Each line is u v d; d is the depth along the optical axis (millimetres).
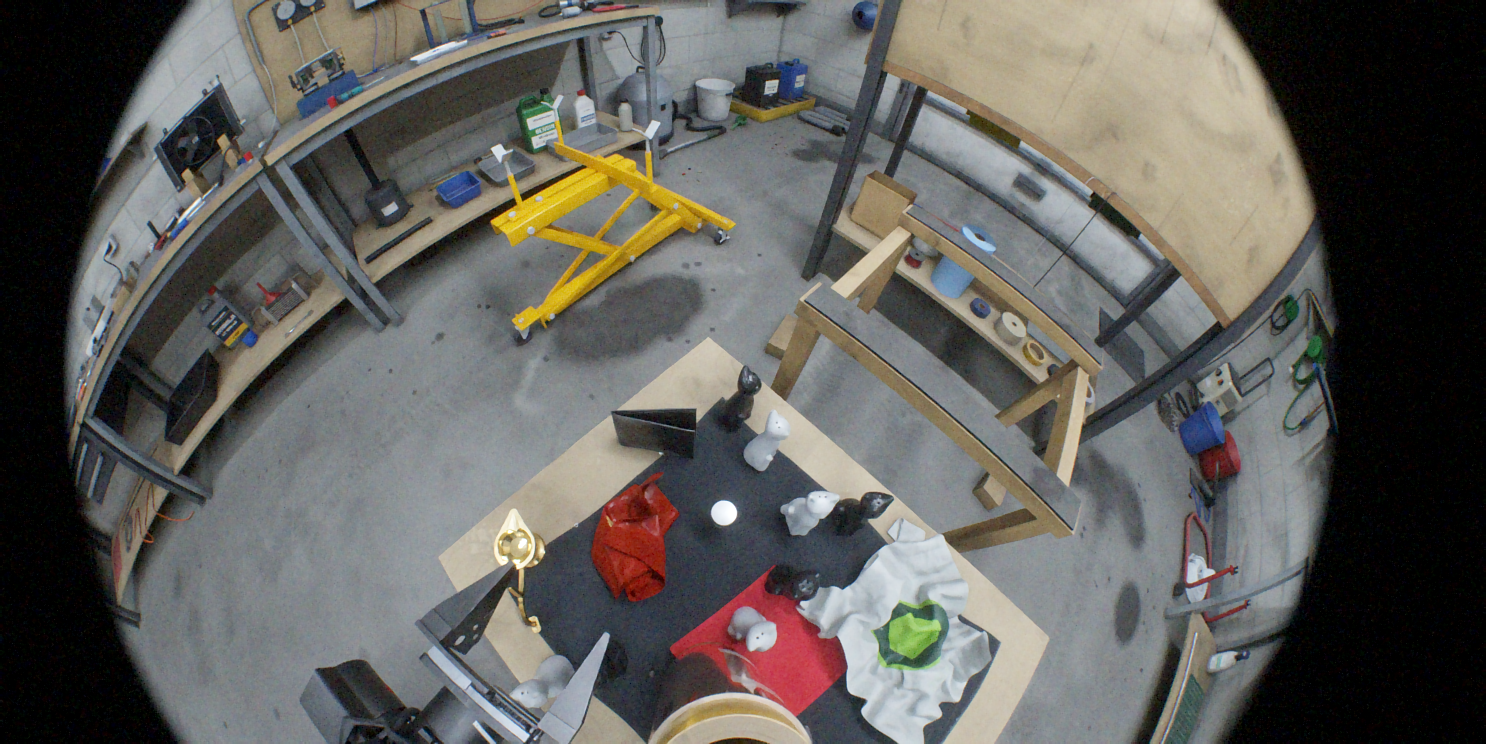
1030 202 1921
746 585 437
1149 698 514
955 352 1356
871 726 336
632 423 466
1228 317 349
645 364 1264
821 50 2265
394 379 1188
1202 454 1057
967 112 1061
